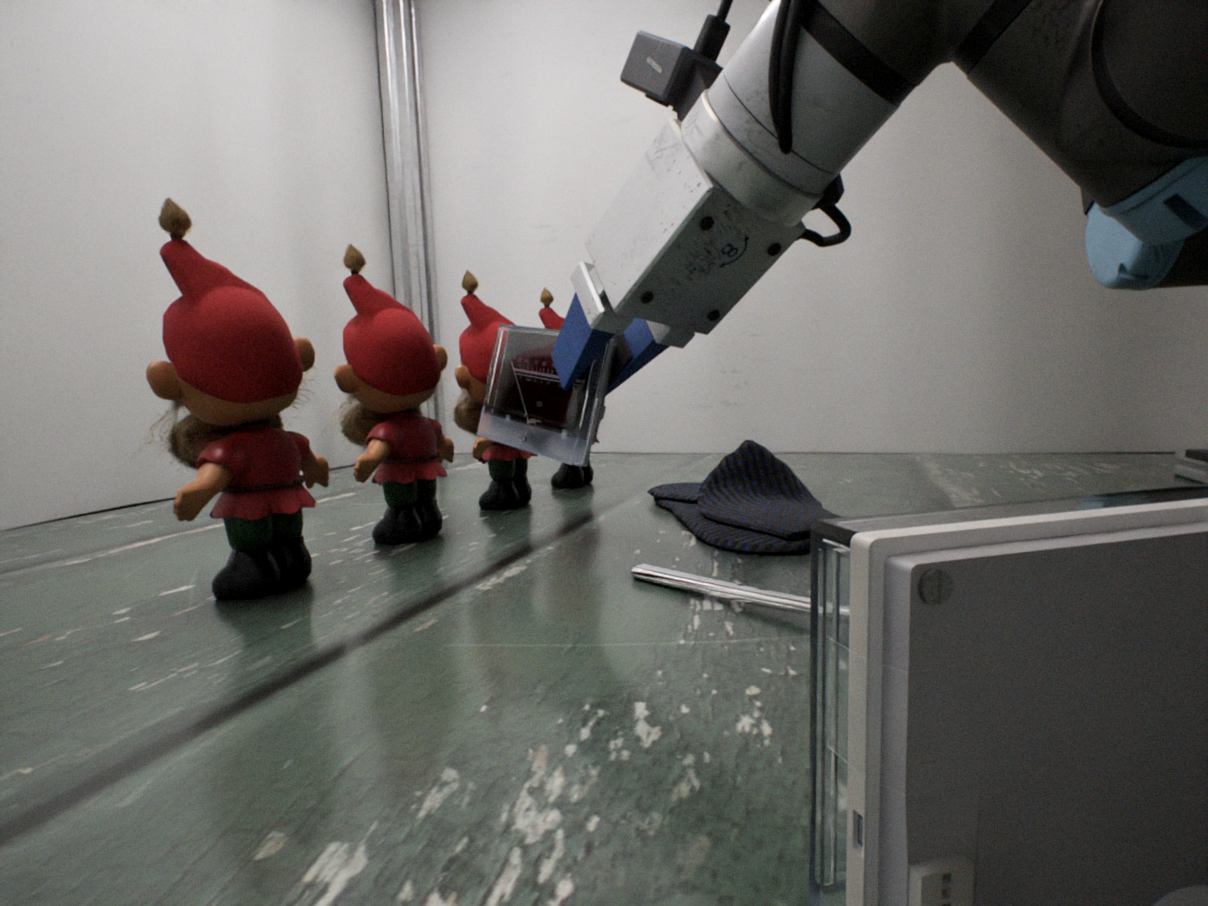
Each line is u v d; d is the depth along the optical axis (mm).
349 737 182
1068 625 80
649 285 309
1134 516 86
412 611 283
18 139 518
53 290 542
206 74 664
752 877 126
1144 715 85
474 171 915
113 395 588
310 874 130
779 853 132
